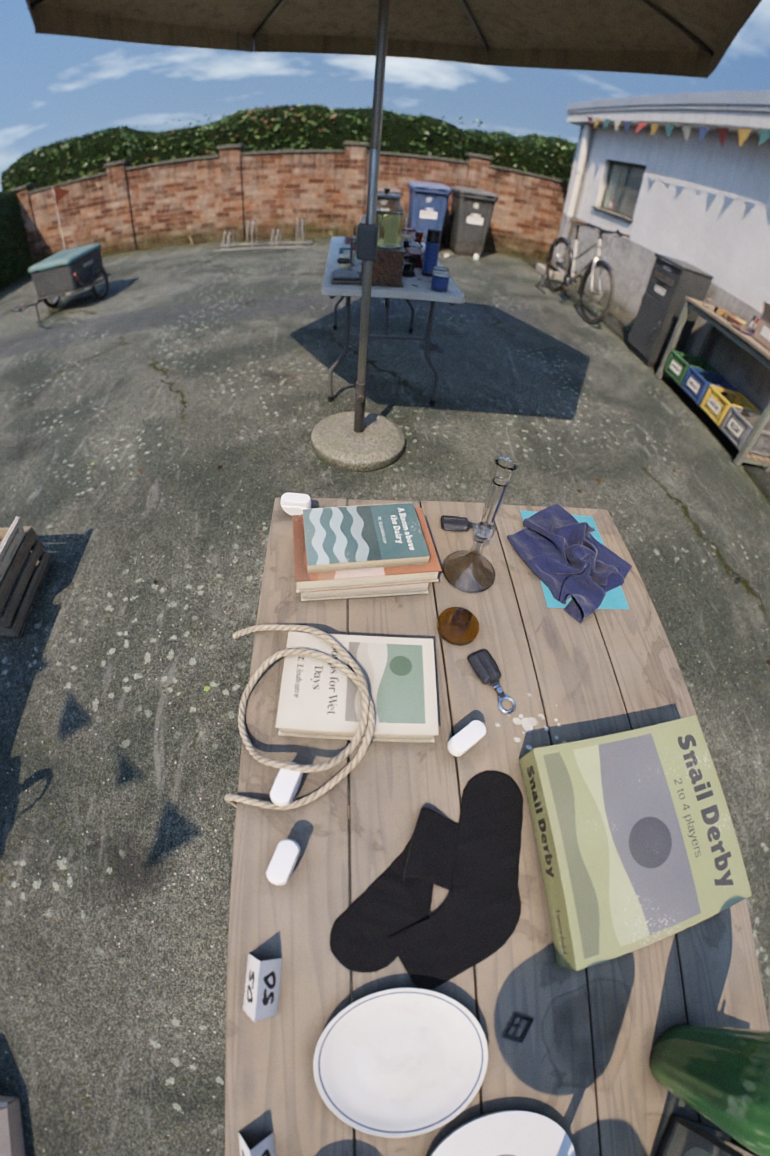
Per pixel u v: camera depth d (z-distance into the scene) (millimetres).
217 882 1013
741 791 1153
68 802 1100
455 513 911
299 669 634
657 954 385
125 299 4067
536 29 1087
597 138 3870
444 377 2872
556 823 472
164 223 5766
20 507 1916
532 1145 229
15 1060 556
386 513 775
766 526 2116
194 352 3038
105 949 837
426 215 5298
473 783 563
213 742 1284
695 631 1613
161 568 1714
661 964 375
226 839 1096
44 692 1326
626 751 531
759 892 905
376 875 483
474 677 673
